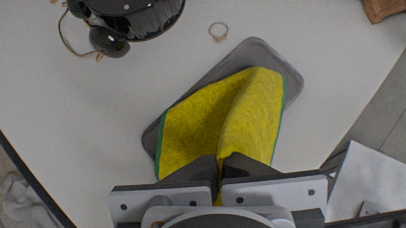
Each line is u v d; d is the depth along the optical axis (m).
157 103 0.345
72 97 0.359
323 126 0.319
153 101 0.346
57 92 0.363
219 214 0.110
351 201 0.702
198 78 0.346
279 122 0.289
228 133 0.221
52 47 0.379
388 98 1.203
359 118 1.202
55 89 0.365
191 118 0.319
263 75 0.290
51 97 0.363
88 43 0.373
